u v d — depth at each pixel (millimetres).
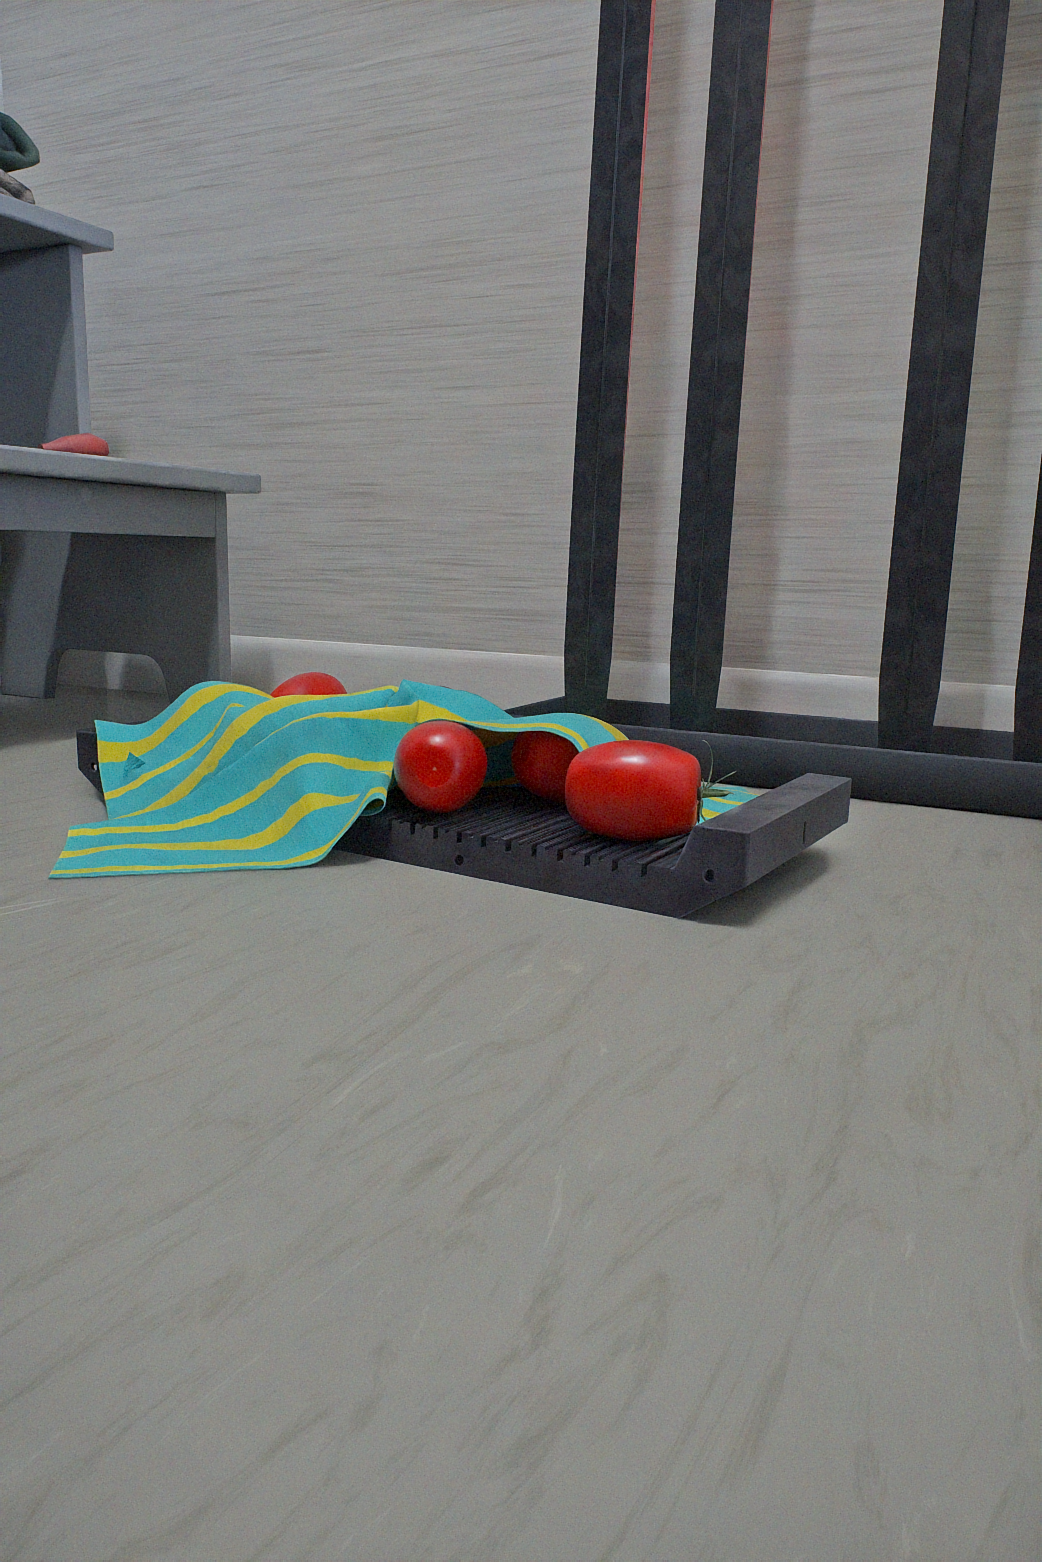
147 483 1023
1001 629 939
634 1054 401
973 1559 200
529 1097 367
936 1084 383
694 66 975
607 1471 217
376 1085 373
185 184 1235
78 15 1263
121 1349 247
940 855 686
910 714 844
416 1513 207
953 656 959
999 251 894
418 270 1125
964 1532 205
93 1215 297
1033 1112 365
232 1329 255
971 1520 208
